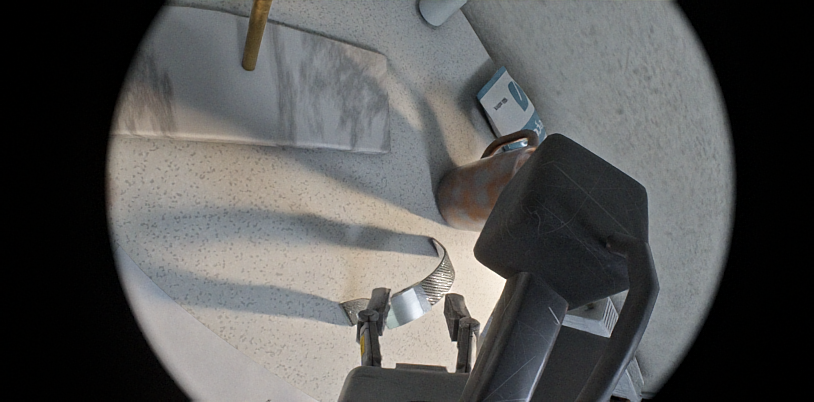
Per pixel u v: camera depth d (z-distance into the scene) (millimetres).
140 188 145
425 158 283
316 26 227
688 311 489
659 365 696
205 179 169
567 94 368
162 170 154
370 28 260
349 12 248
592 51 311
